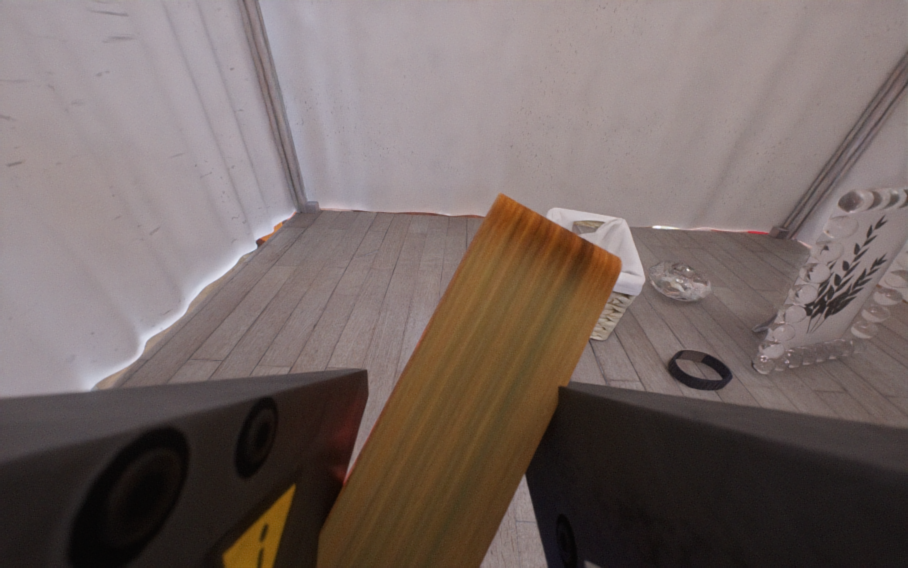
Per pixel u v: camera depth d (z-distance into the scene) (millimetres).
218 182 628
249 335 523
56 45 374
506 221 64
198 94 574
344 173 883
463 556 60
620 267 66
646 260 791
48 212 375
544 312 64
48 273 368
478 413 62
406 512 60
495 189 895
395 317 576
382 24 688
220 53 623
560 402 62
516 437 62
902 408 473
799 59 719
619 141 824
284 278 654
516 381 63
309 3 670
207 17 588
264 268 679
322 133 825
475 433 61
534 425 62
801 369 525
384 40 705
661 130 796
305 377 59
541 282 64
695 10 663
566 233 66
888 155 754
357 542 59
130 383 440
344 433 72
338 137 827
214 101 614
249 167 711
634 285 465
